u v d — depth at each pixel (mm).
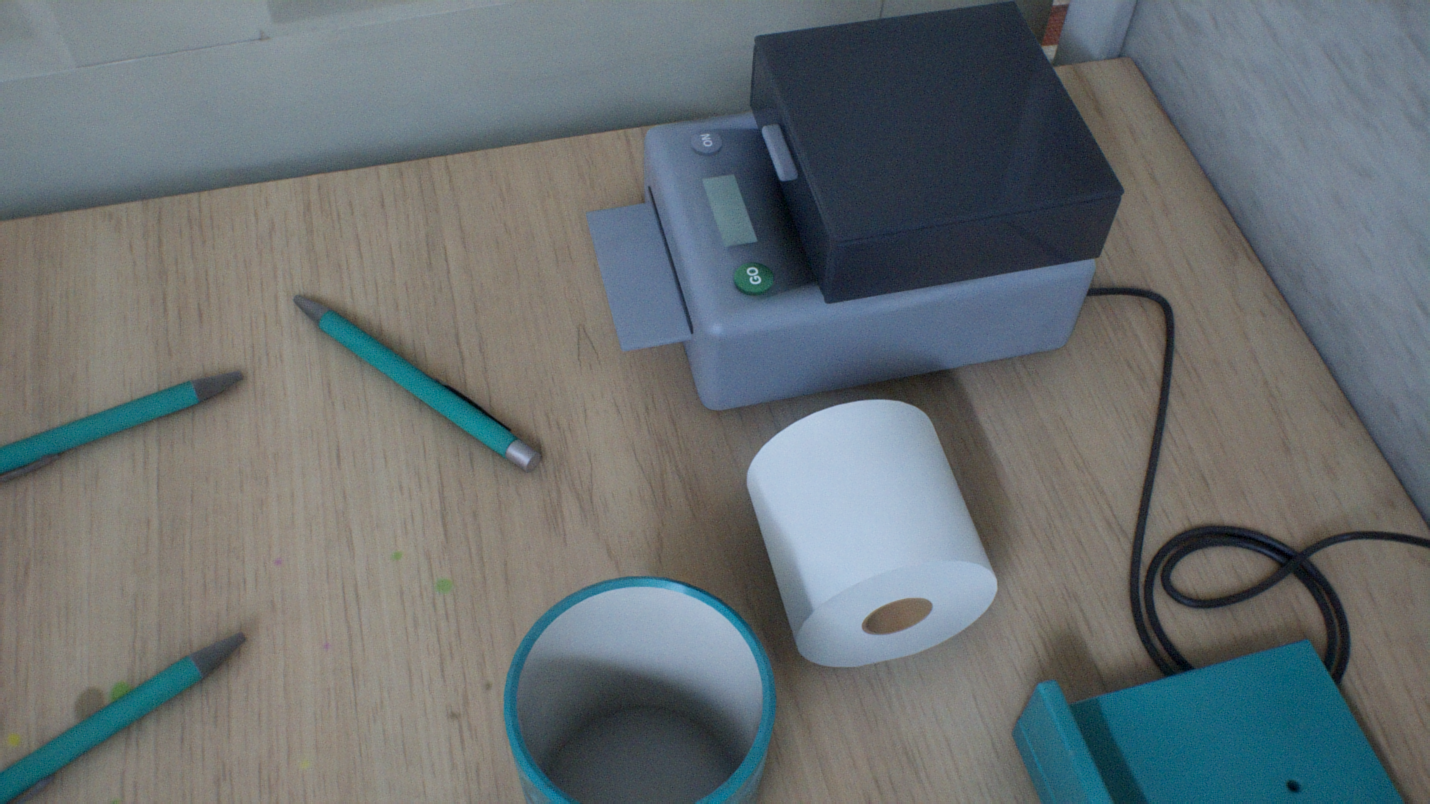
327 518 562
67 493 565
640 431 592
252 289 632
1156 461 587
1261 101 643
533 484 575
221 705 513
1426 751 517
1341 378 621
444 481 574
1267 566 562
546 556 555
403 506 567
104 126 703
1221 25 664
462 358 612
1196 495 582
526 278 641
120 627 531
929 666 532
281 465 576
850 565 478
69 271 635
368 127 750
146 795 493
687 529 564
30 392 594
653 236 614
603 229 616
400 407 596
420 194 670
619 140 697
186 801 492
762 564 556
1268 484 586
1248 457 594
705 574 552
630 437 590
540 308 631
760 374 577
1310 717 505
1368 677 534
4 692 514
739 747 483
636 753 500
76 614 533
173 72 689
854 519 485
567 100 774
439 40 718
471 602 542
